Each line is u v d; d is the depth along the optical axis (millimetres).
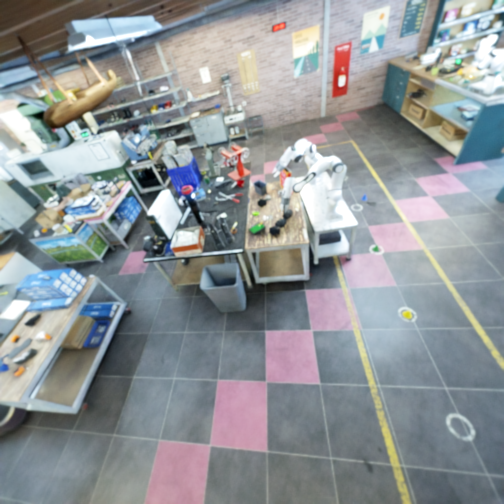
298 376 2140
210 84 6001
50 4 1083
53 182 5364
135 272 3689
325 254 2790
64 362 2623
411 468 1593
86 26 1562
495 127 3217
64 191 4092
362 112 5905
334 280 2745
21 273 3526
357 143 4868
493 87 3035
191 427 2061
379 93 5846
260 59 5541
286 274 2741
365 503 1534
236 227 2660
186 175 3419
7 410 2321
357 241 3067
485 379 1820
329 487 1621
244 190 3179
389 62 5288
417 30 4945
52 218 3686
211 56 5575
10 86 3967
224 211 2941
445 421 1711
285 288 2828
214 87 6044
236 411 2064
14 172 5210
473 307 2194
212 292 2415
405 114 5016
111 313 2897
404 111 5099
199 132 6391
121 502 1824
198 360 2465
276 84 5883
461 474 1524
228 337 2564
